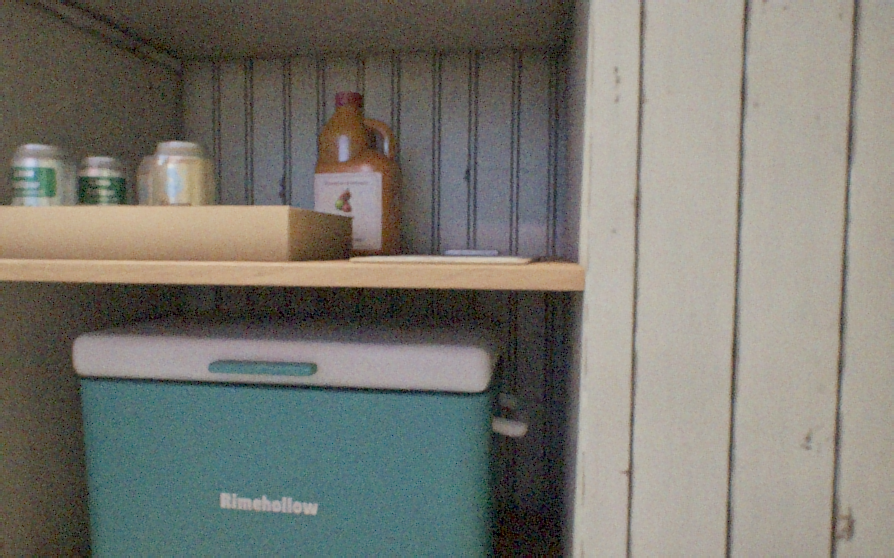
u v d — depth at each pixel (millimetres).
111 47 1068
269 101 1245
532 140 1175
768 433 569
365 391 774
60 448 969
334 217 844
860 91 543
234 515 803
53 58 942
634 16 566
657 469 585
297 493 788
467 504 761
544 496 1209
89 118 1019
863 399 556
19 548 895
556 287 599
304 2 949
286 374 753
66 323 977
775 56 551
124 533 828
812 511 567
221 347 791
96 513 834
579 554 616
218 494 804
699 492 580
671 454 582
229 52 1200
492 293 1201
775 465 569
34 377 917
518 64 1172
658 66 566
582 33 712
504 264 649
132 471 819
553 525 1142
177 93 1274
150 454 814
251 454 793
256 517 799
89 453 831
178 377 805
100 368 817
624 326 582
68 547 989
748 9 554
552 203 1176
